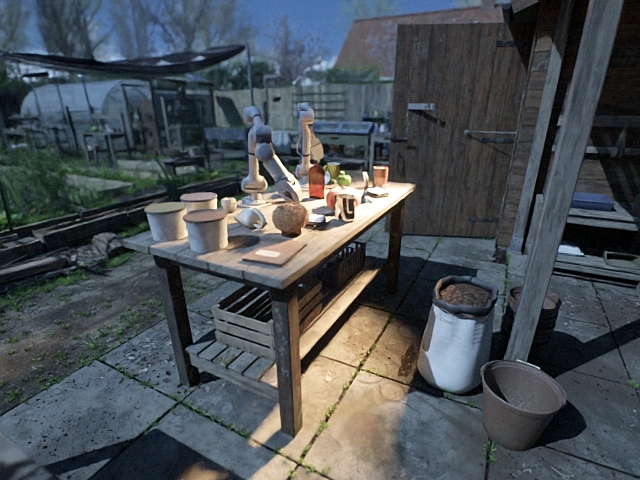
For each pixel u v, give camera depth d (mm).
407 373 1770
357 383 1713
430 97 3157
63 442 1399
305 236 1390
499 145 3232
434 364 1610
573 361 1842
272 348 1490
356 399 1617
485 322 1499
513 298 1686
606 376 1734
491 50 2954
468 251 3284
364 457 1343
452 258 3133
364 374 1771
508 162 3277
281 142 7816
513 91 3048
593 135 2738
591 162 2804
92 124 8645
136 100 13302
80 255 3209
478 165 3333
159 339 2041
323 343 2009
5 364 1841
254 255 1180
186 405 1590
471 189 3419
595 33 1077
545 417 1232
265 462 1326
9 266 2789
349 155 9953
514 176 3100
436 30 2953
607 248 2953
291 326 1230
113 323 2197
